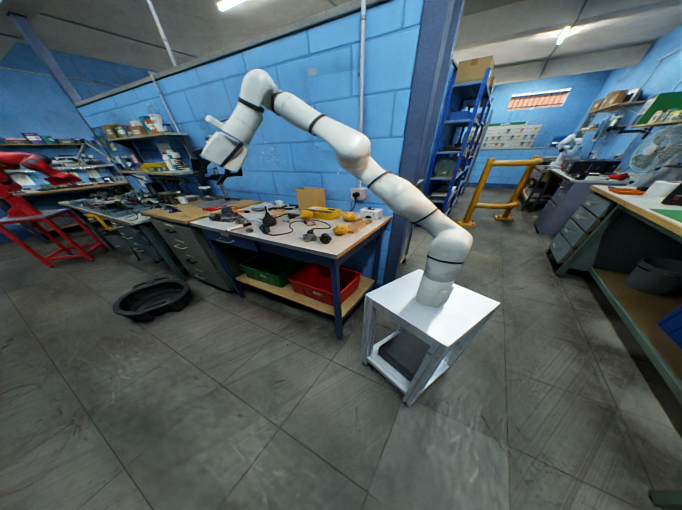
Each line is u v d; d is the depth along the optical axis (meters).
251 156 1.442
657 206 1.194
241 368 1.168
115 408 1.004
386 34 0.775
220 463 0.815
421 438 0.865
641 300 1.341
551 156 4.519
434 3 0.685
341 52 0.868
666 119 1.978
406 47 0.771
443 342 0.579
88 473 0.802
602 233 1.569
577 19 2.116
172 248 1.696
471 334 0.822
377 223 1.115
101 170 3.563
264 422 0.933
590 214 1.658
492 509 0.692
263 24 2.453
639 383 1.028
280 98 0.537
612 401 0.962
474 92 2.322
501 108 5.588
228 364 1.192
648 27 2.838
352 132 0.522
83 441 0.892
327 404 0.990
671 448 0.811
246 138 0.602
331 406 0.981
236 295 1.759
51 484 0.778
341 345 1.282
